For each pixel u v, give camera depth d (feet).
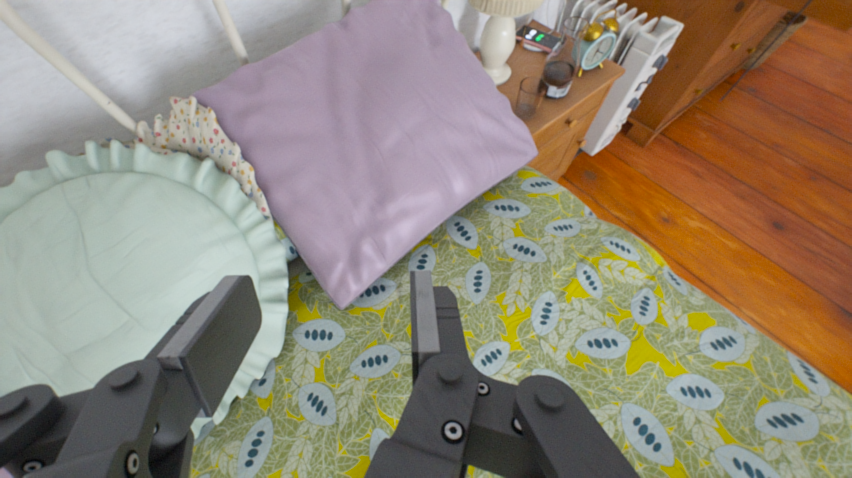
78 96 1.959
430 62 1.946
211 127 1.698
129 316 1.488
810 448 1.532
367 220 1.788
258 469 1.603
